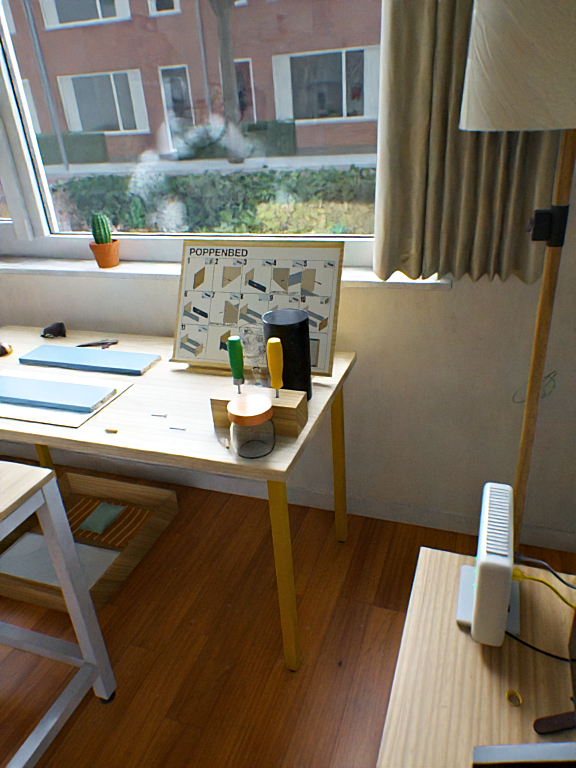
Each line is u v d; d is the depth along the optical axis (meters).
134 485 1.953
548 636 0.842
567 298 1.371
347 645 1.430
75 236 1.895
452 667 0.807
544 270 1.032
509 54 0.805
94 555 1.732
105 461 2.161
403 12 1.187
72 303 1.890
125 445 1.171
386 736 0.727
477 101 0.876
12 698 1.366
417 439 1.679
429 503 1.765
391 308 1.529
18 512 1.011
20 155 1.823
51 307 1.928
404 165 1.323
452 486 1.711
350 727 1.246
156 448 1.153
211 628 1.504
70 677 1.404
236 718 1.281
